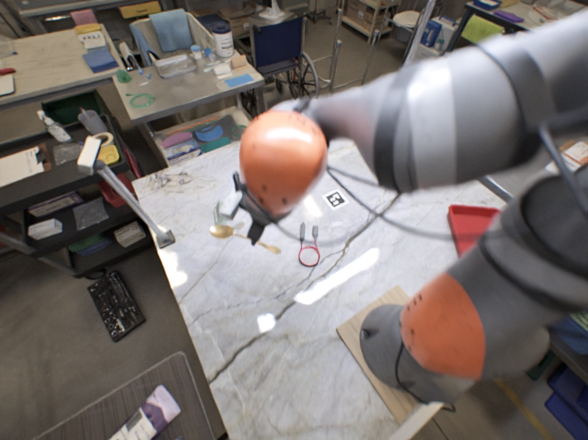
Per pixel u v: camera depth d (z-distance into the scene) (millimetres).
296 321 805
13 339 1559
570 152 1123
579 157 1107
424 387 635
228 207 473
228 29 1654
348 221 1013
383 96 246
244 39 3764
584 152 1126
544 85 195
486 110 204
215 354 750
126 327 1581
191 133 1955
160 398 784
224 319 803
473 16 2270
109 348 1545
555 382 1461
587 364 1211
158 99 1493
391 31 3824
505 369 382
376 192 1097
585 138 1333
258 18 3056
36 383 1442
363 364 737
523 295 303
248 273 887
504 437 1363
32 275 1776
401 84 236
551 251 259
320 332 790
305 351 760
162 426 755
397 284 868
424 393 647
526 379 1510
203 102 1536
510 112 202
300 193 328
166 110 1452
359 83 3198
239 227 986
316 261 917
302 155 289
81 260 1667
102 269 1722
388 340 636
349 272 898
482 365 376
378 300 837
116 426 783
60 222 1441
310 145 294
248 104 2906
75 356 1518
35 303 1676
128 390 833
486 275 336
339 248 948
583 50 209
